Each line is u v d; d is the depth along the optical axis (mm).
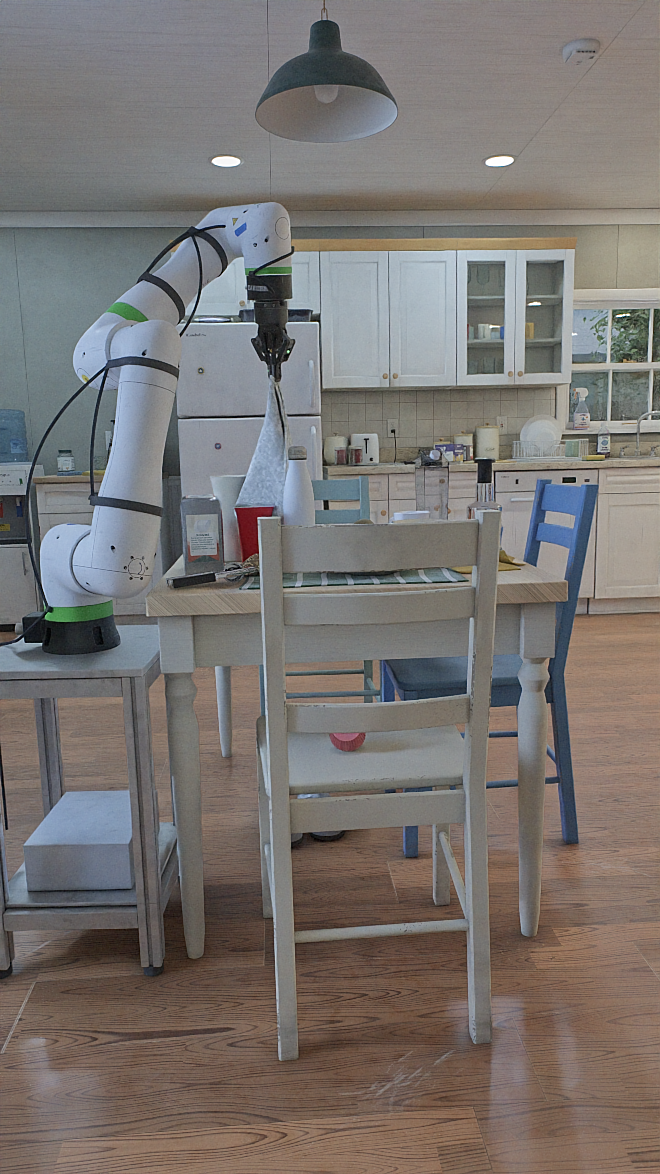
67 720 3156
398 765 1457
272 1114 1265
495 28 2781
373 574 1640
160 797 2431
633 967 1597
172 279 1696
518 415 5171
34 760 2751
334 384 4761
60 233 4806
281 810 1351
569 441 4769
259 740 1611
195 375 4241
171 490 5094
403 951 1662
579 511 1959
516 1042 1404
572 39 2871
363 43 2860
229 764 2673
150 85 3147
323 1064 1364
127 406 1479
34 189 4343
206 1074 1349
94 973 1617
